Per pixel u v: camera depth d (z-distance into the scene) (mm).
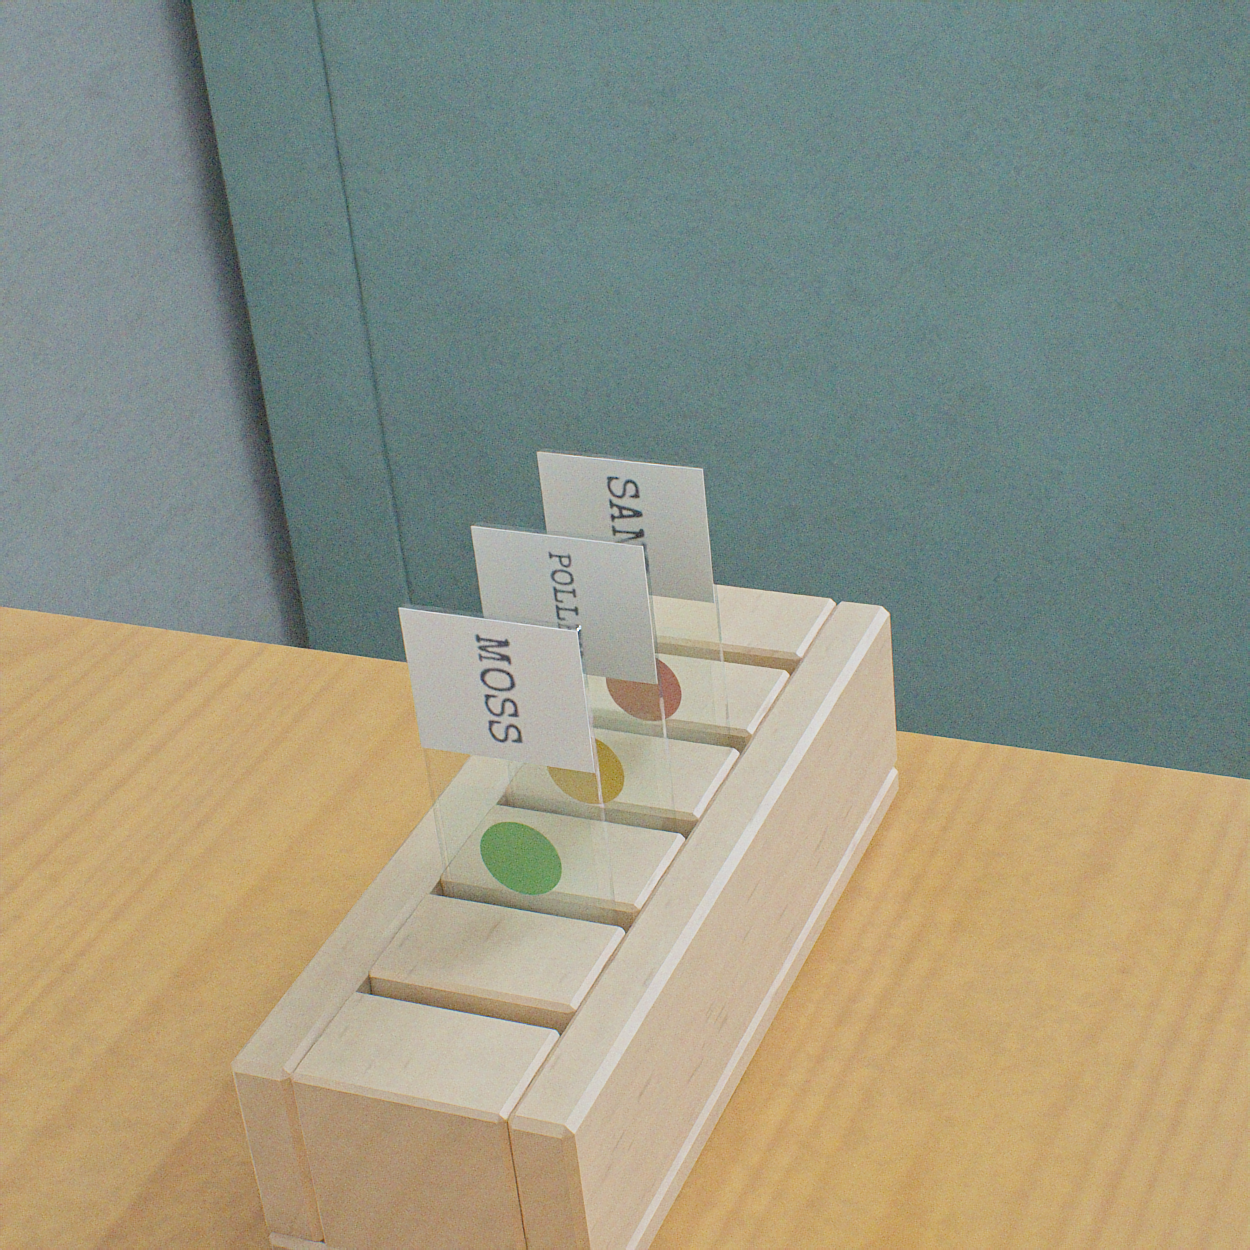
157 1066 403
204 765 473
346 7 1349
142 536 1437
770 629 424
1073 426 1317
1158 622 1356
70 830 459
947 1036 393
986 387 1324
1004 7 1220
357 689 489
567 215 1363
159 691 495
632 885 370
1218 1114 373
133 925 434
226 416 1502
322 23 1359
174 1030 410
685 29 1285
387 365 1454
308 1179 353
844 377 1351
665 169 1328
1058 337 1295
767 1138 378
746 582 1439
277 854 447
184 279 1445
